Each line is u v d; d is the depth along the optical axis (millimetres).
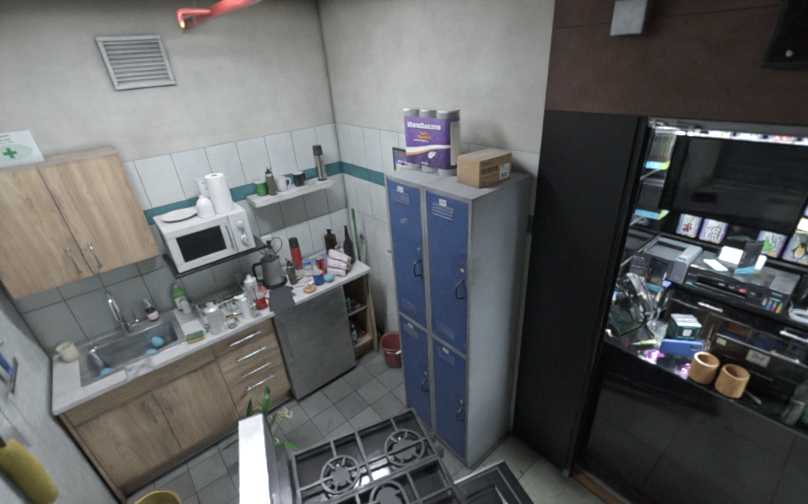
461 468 2412
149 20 2087
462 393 2124
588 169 1564
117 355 2411
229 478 2462
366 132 2693
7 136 1780
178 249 2181
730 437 1615
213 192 2266
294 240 2911
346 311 2958
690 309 2512
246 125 2576
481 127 1911
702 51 1163
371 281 3449
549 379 2152
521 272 2010
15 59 1825
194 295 2722
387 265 3122
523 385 2341
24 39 1823
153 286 2532
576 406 2066
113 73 2043
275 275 2770
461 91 1929
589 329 1830
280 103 2670
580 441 2299
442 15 1858
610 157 1481
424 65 2060
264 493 1133
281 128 2731
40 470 1405
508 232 1804
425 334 2212
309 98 2789
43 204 1844
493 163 1652
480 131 1925
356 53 2476
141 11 2054
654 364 1751
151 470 2472
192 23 2016
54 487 1464
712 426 1658
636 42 1284
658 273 2424
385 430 1644
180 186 2441
